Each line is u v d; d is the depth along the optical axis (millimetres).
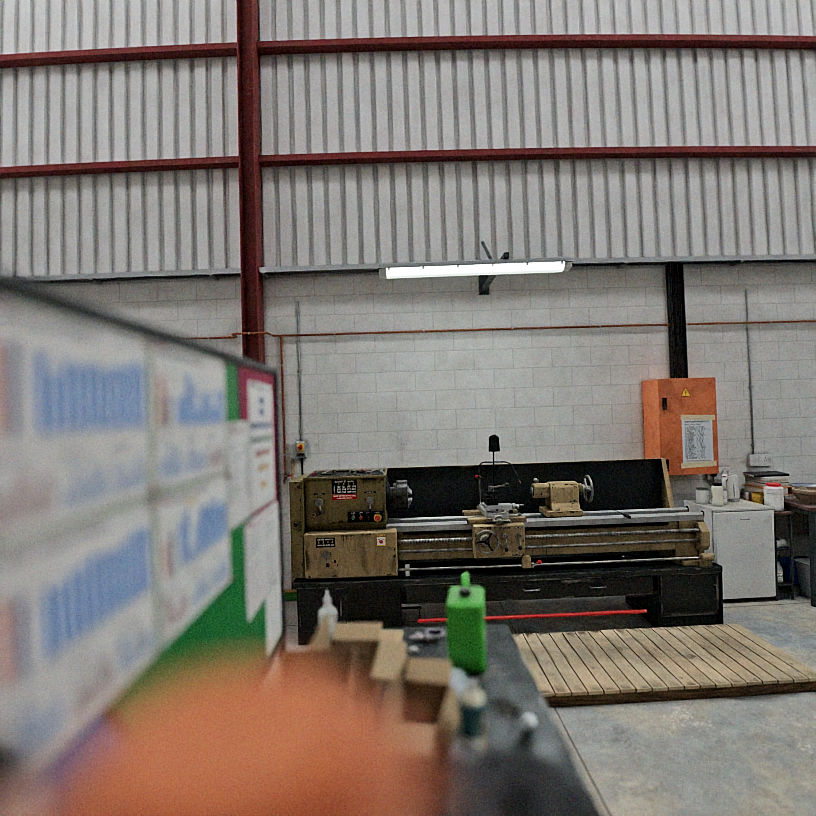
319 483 4077
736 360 5294
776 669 3171
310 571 3988
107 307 5235
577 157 5303
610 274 5292
